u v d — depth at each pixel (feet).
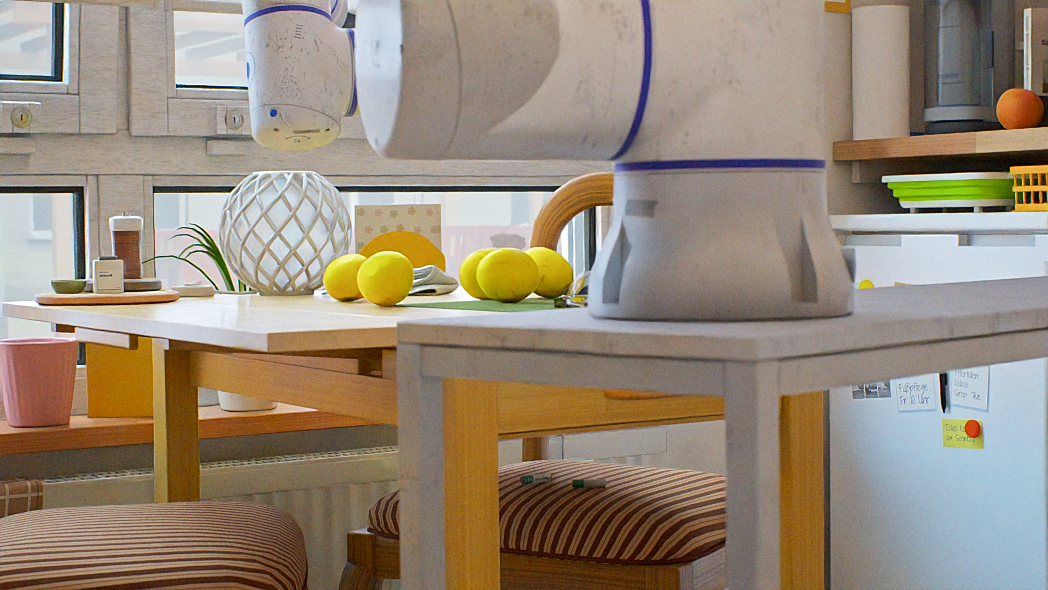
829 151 11.136
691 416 6.316
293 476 8.864
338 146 9.737
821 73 4.191
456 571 5.785
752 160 4.054
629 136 4.064
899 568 10.407
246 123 9.266
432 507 4.239
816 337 3.680
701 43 4.001
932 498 10.156
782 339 3.588
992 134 9.991
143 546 6.210
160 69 9.108
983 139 10.050
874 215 10.483
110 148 9.046
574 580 7.016
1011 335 4.323
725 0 4.033
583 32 3.907
